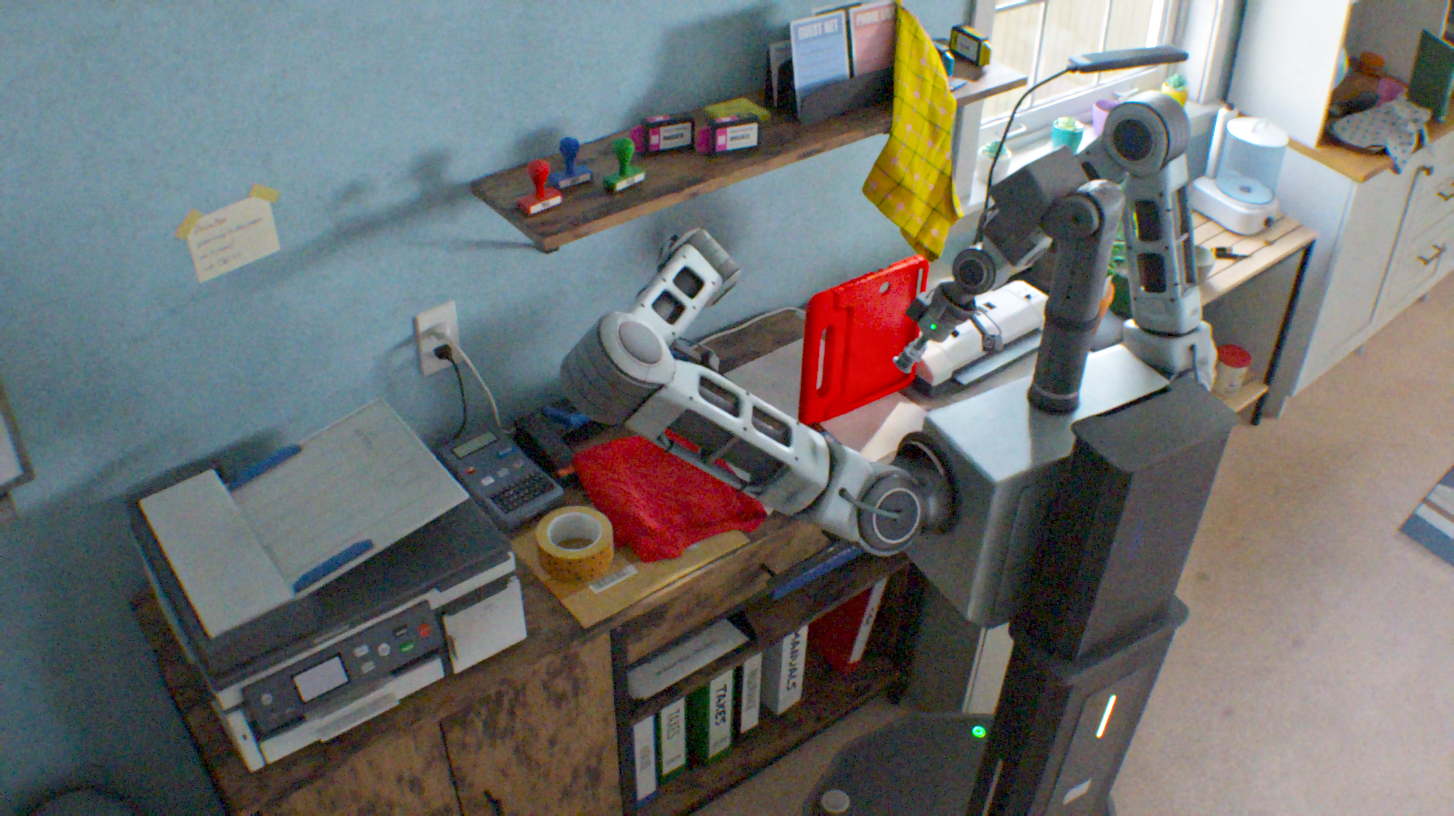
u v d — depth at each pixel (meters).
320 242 1.719
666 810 2.242
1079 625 1.470
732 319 2.373
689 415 1.364
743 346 2.318
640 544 1.879
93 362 1.560
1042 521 1.503
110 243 1.497
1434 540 3.010
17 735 1.731
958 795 2.122
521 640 1.744
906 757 2.187
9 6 1.237
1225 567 2.941
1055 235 1.388
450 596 1.601
